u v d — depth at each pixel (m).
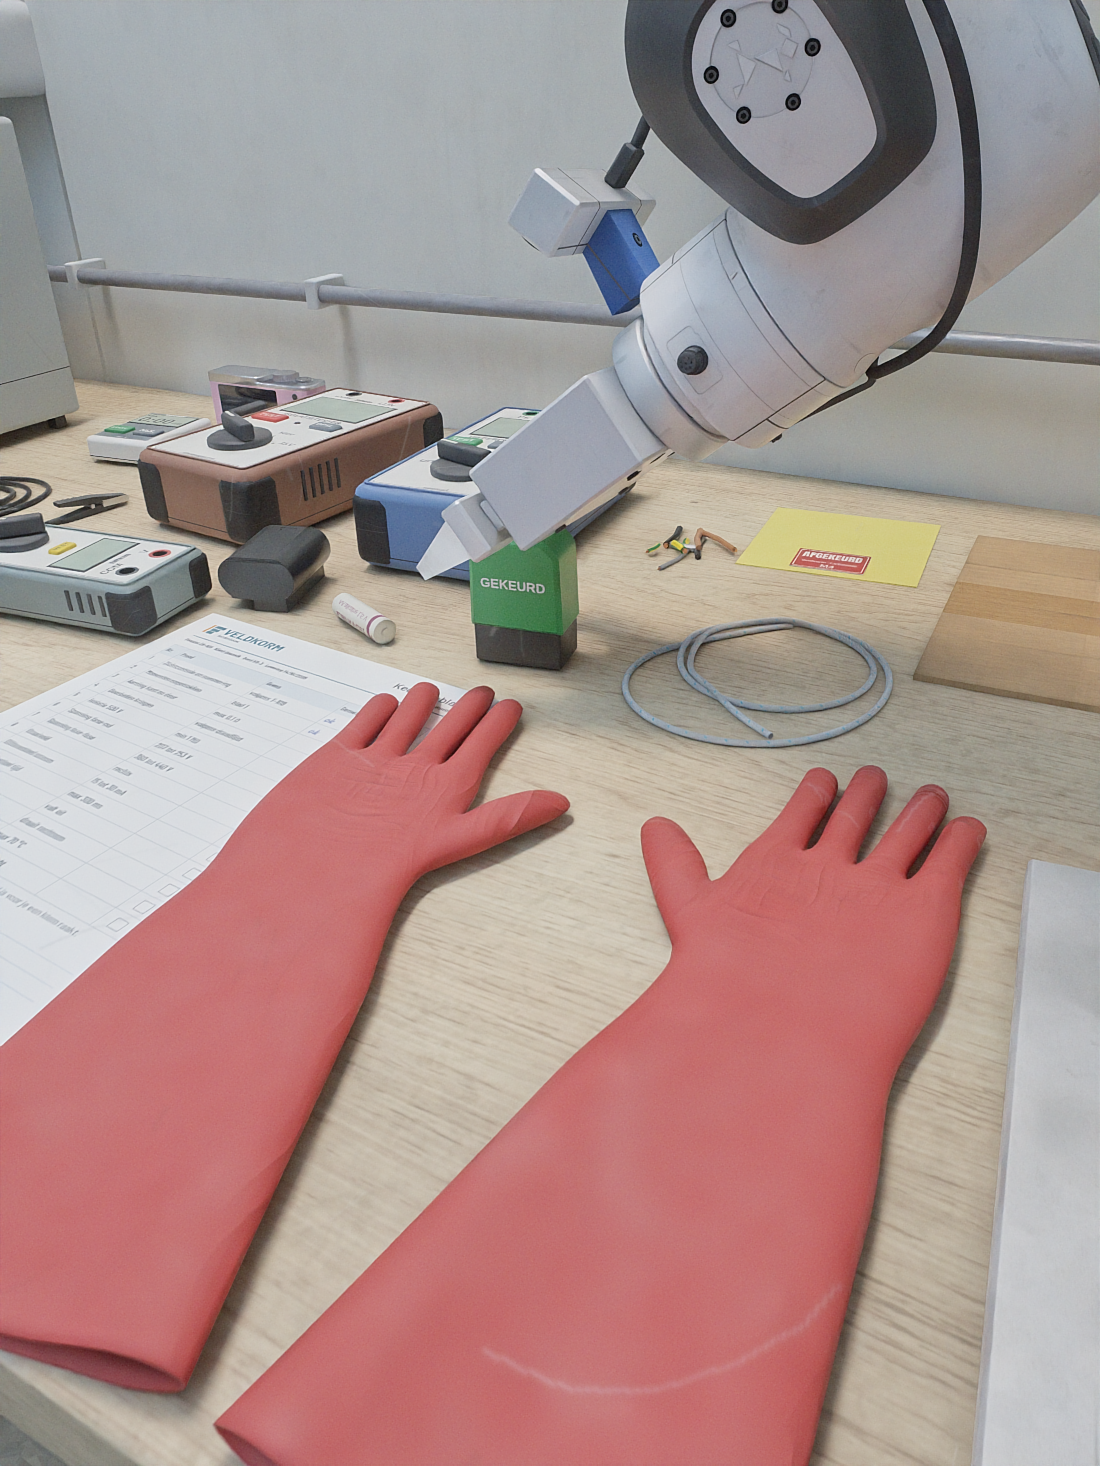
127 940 0.393
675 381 0.461
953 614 0.627
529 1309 0.276
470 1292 0.277
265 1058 0.342
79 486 0.884
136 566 0.642
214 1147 0.315
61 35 1.019
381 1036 0.370
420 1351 0.265
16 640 0.642
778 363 0.445
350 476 0.794
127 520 0.812
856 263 0.417
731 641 0.614
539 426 0.481
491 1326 0.272
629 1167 0.308
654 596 0.669
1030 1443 0.247
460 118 0.866
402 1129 0.337
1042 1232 0.291
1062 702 0.541
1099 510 0.766
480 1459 0.249
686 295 0.451
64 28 1.014
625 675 0.577
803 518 0.773
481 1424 0.255
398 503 0.679
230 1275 0.286
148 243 1.079
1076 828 0.458
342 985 0.371
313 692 0.576
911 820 0.442
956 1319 0.282
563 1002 0.381
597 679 0.581
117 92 1.017
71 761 0.524
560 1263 0.286
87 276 1.088
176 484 0.758
